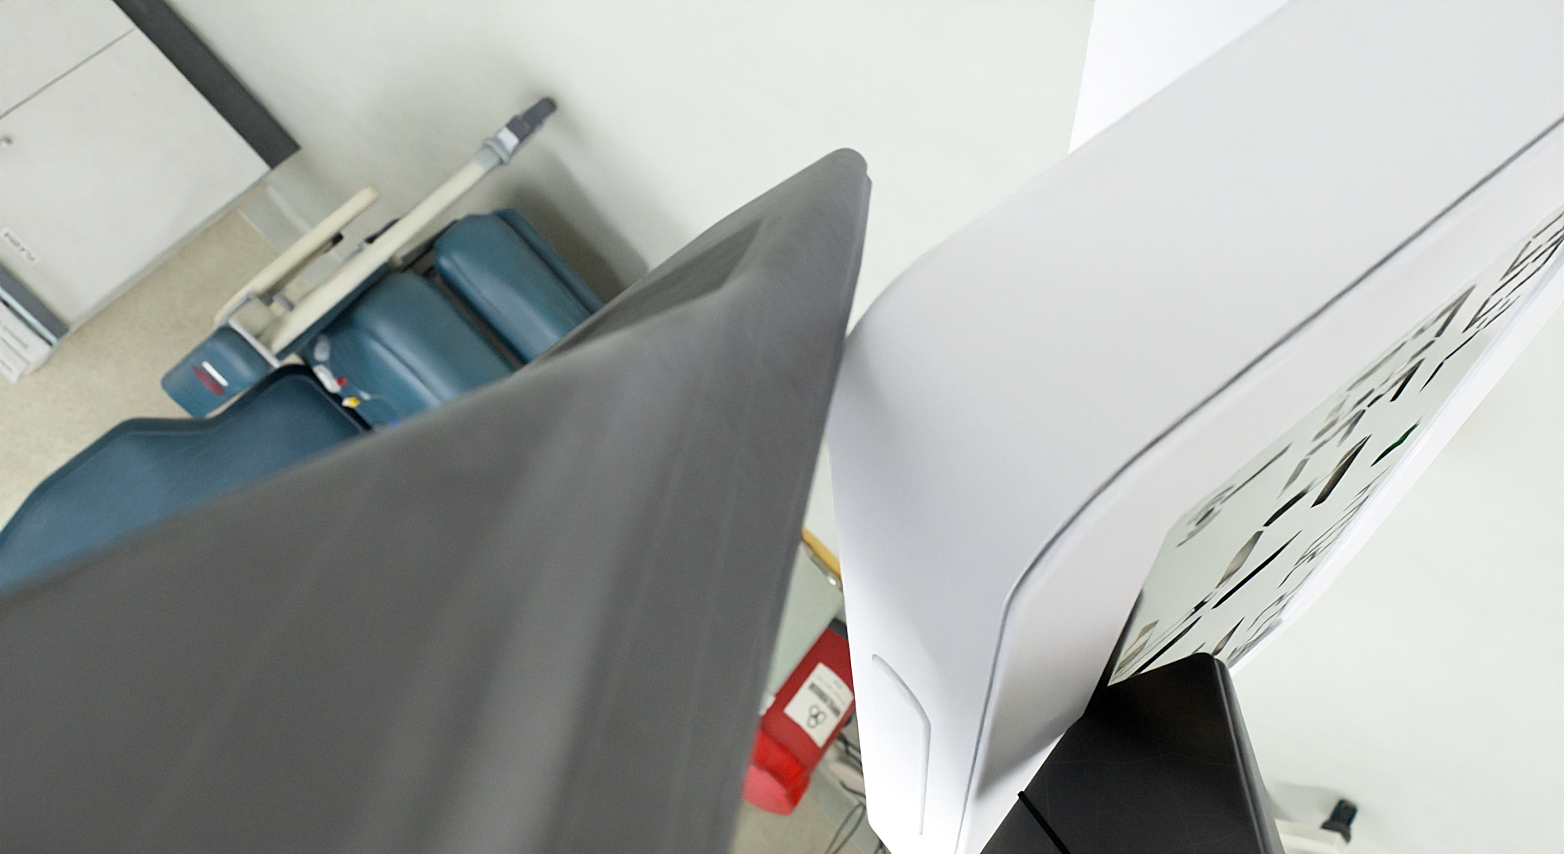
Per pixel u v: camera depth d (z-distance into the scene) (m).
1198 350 0.066
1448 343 0.102
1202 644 0.148
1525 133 0.072
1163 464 0.065
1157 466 0.064
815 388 0.062
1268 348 0.066
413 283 2.026
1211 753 0.103
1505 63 0.075
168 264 3.161
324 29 2.496
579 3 1.945
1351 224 0.070
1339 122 0.073
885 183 1.823
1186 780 0.103
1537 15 0.076
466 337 2.051
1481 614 1.733
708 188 2.100
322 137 2.875
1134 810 0.103
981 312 0.069
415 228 2.066
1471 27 0.076
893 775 0.134
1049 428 0.066
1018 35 1.487
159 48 2.833
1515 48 0.075
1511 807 2.017
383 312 1.999
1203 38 0.105
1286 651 2.075
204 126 2.809
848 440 0.075
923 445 0.069
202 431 2.419
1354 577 1.837
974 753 0.098
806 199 0.076
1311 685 2.104
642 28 1.897
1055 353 0.067
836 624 3.112
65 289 2.636
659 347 0.050
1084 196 0.072
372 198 2.104
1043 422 0.066
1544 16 0.076
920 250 1.886
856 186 0.083
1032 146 1.601
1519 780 1.953
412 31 2.301
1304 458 0.096
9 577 2.302
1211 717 0.106
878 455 0.073
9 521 2.337
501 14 2.092
